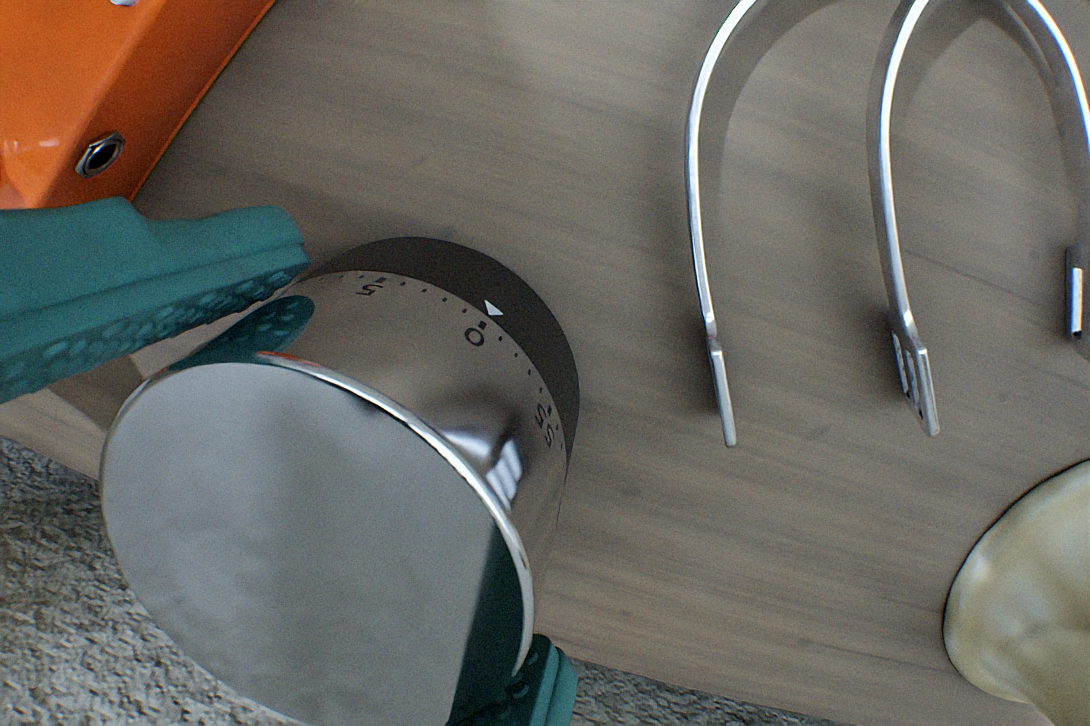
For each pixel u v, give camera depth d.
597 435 0.153
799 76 0.119
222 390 0.083
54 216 0.060
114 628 0.167
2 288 0.051
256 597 0.096
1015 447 0.138
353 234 0.144
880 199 0.110
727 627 0.168
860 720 0.176
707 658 0.173
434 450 0.081
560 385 0.127
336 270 0.119
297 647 0.099
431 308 0.107
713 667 0.174
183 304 0.077
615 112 0.127
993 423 0.137
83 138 0.109
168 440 0.088
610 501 0.159
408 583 0.090
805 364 0.140
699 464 0.152
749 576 0.161
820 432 0.145
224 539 0.093
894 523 0.150
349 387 0.080
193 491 0.091
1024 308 0.127
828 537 0.154
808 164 0.125
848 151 0.122
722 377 0.124
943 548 0.151
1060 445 0.136
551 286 0.142
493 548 0.086
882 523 0.151
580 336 0.145
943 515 0.148
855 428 0.143
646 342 0.143
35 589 0.168
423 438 0.081
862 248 0.129
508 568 0.086
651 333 0.142
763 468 0.150
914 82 0.115
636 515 0.159
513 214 0.137
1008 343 0.130
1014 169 0.117
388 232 0.143
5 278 0.051
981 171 0.119
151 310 0.069
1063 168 0.115
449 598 0.090
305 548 0.091
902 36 0.097
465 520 0.085
